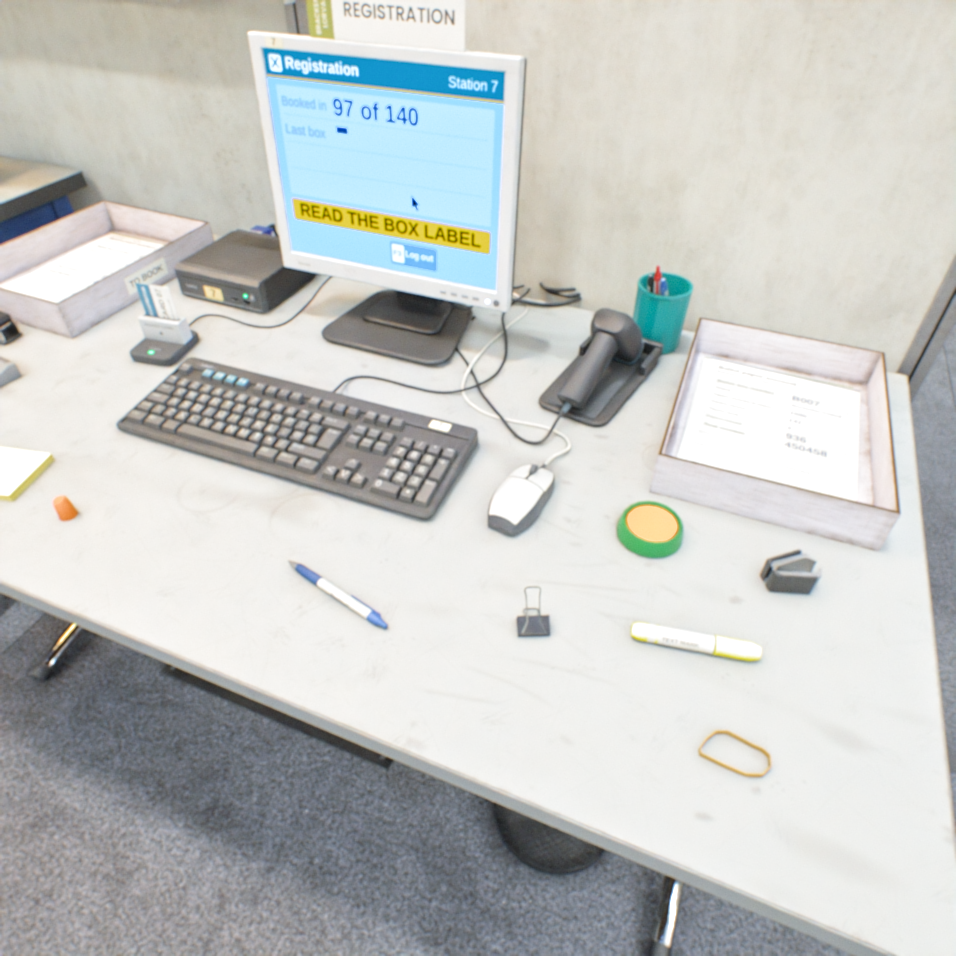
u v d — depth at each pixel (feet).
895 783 1.845
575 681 2.061
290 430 2.820
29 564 2.367
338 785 4.131
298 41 2.803
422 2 2.546
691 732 1.945
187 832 3.920
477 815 4.013
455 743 1.911
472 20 3.153
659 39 2.922
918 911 1.620
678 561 2.420
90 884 3.715
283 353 3.393
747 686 2.056
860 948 1.588
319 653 2.120
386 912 3.637
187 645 2.135
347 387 3.184
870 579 2.372
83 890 3.693
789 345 3.243
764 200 3.158
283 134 3.086
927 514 5.934
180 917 3.606
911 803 1.807
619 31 2.959
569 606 2.268
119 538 2.463
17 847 3.848
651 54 2.967
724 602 2.289
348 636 2.168
